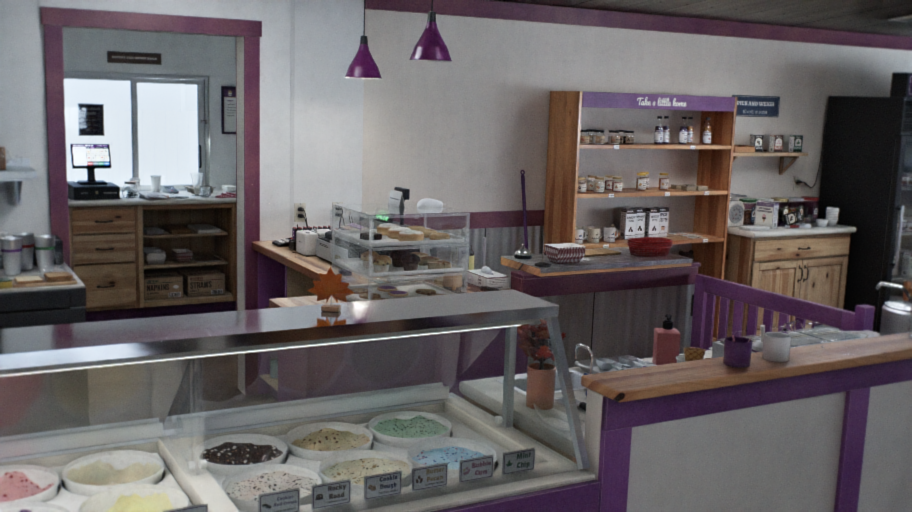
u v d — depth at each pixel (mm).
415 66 6134
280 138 5792
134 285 7620
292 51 5740
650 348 4989
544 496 2436
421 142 6239
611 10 6763
